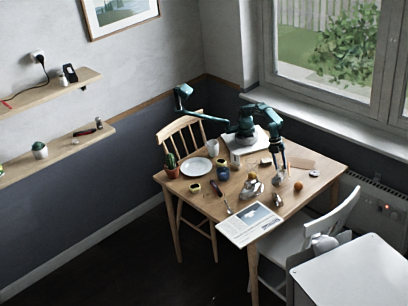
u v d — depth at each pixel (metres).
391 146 2.561
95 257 3.254
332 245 1.951
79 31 2.694
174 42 3.191
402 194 2.563
